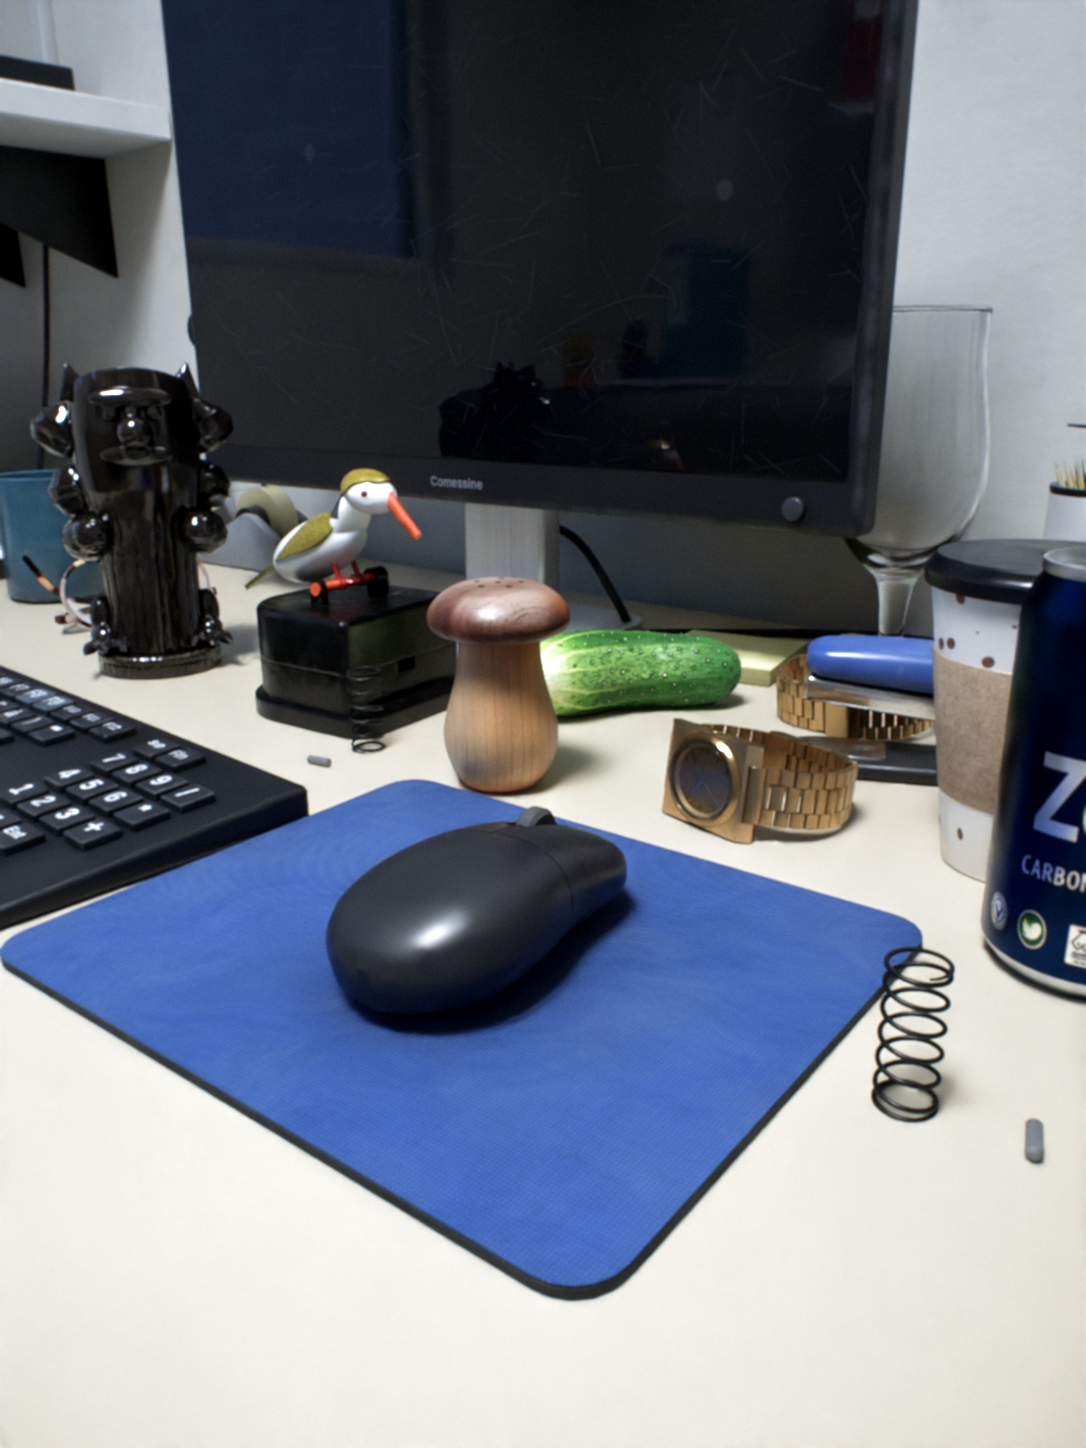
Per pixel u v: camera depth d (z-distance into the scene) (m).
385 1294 0.219
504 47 0.608
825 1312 0.214
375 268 0.706
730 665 0.580
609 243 0.597
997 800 0.330
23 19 1.243
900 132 0.503
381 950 0.291
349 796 0.474
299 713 0.561
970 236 0.656
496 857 0.315
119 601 0.650
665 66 0.553
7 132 1.069
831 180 0.516
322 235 0.728
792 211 0.531
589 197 0.598
